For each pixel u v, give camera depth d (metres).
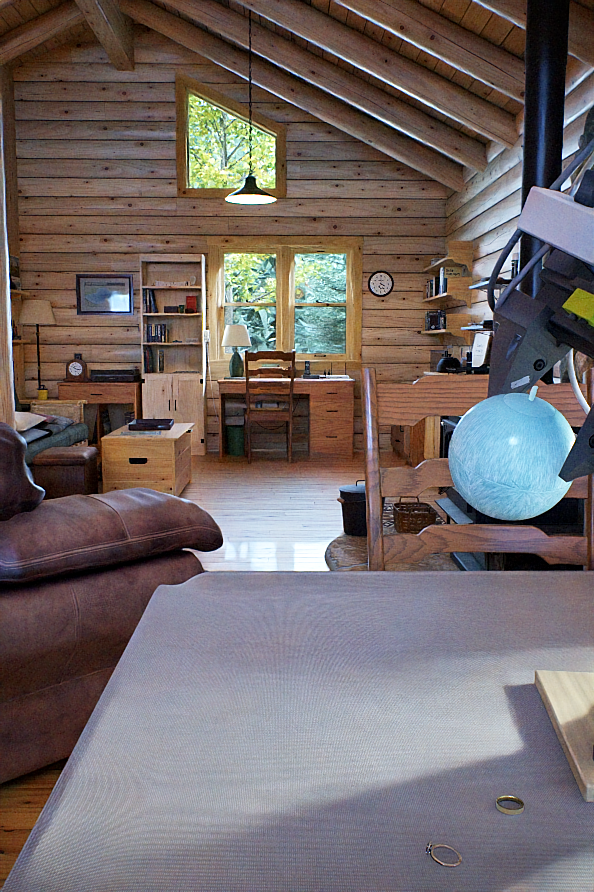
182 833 0.571
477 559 3.838
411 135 6.629
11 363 3.998
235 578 1.167
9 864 1.754
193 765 0.663
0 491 1.932
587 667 0.867
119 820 0.584
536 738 0.711
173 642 0.929
